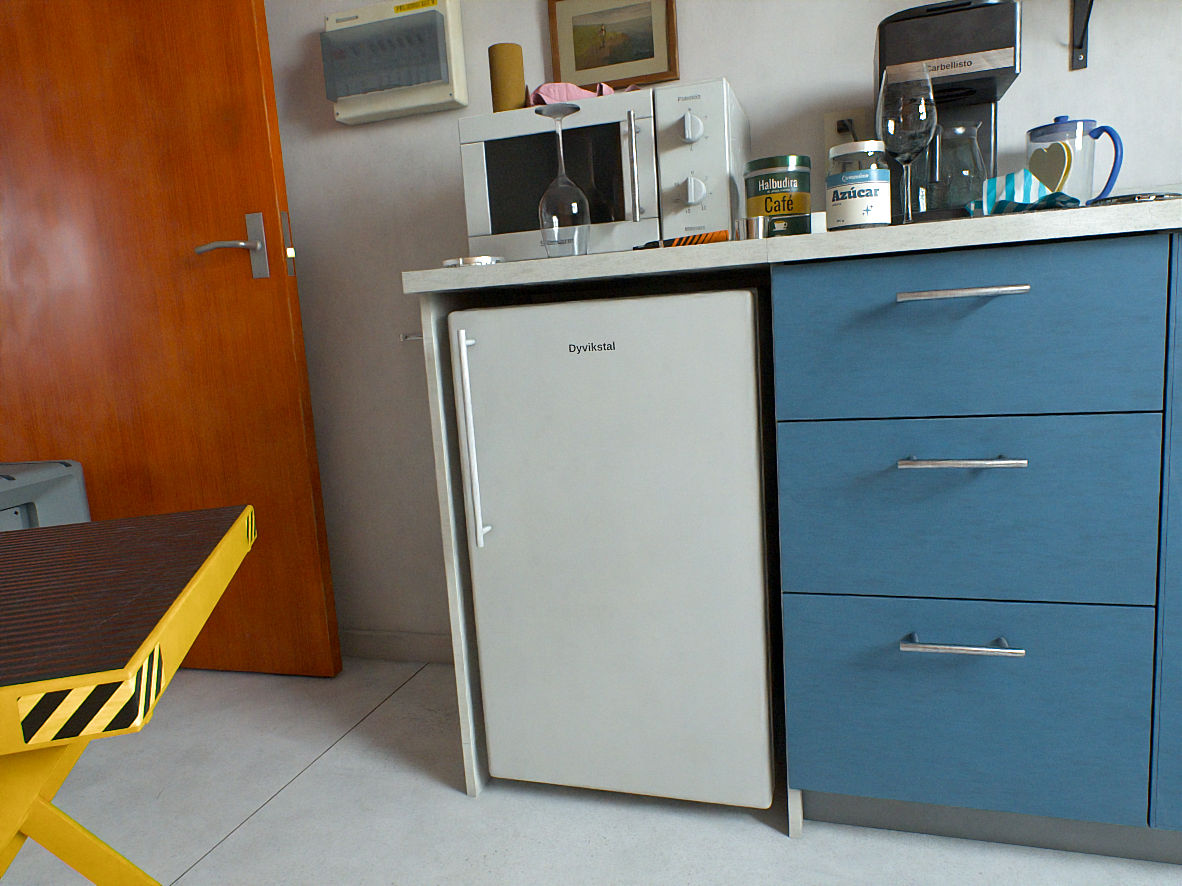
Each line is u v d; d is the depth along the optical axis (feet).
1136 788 3.525
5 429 6.863
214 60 5.783
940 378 3.497
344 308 6.340
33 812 2.691
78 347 6.517
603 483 4.100
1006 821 3.936
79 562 2.251
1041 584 3.508
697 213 4.178
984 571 3.569
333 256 6.296
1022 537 3.500
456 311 4.228
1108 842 3.810
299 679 6.430
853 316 3.562
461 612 4.516
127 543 2.434
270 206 5.851
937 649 3.543
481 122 4.450
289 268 5.948
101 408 6.554
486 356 4.181
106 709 1.470
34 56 6.185
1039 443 3.421
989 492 3.511
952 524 3.578
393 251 6.134
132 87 5.999
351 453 6.536
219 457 6.322
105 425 6.571
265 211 5.868
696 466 3.941
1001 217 3.268
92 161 6.197
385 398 6.360
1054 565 3.480
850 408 3.628
